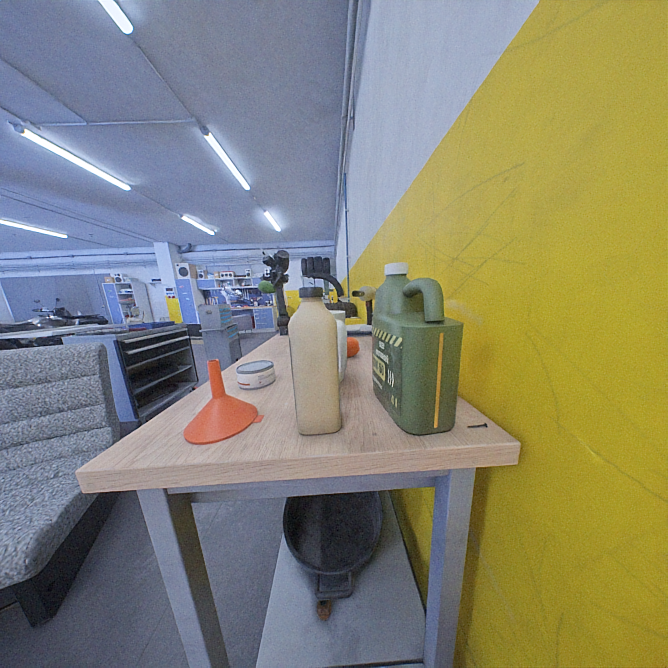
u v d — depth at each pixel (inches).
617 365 7.74
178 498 13.90
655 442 6.91
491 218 13.30
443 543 14.60
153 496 12.79
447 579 15.16
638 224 7.04
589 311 8.50
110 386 45.18
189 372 94.28
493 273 13.36
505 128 11.96
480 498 15.66
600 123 7.88
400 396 12.44
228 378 23.29
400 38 26.44
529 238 10.87
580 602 9.34
